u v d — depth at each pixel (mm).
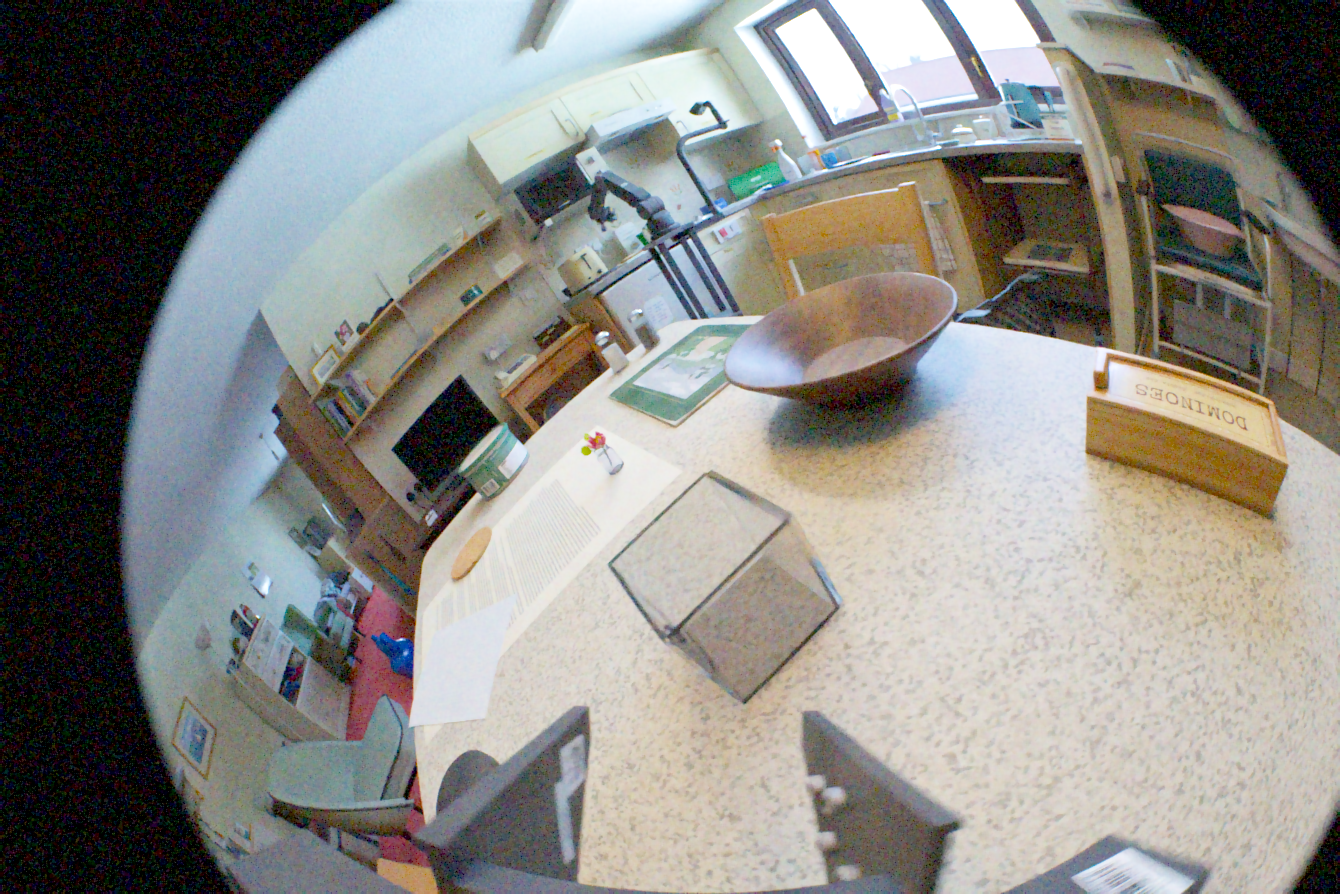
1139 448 189
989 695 174
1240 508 138
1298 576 87
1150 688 129
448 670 393
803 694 220
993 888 112
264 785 919
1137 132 524
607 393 730
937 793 155
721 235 1809
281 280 794
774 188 1738
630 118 1362
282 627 2181
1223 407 139
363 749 881
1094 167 581
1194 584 141
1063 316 1505
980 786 148
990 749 157
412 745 871
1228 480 139
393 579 1893
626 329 1735
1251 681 90
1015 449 258
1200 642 123
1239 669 99
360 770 813
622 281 1631
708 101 1171
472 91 840
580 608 352
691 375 576
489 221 1442
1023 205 1342
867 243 703
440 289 1552
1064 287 1519
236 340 669
